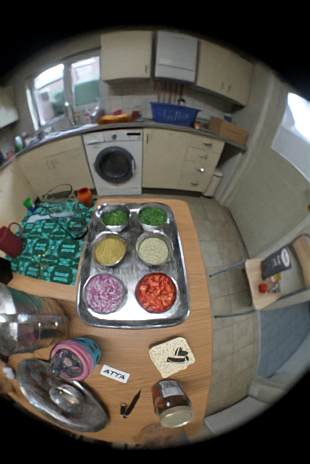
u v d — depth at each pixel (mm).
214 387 406
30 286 249
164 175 1282
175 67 369
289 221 564
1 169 628
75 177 1251
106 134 875
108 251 296
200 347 193
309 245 319
